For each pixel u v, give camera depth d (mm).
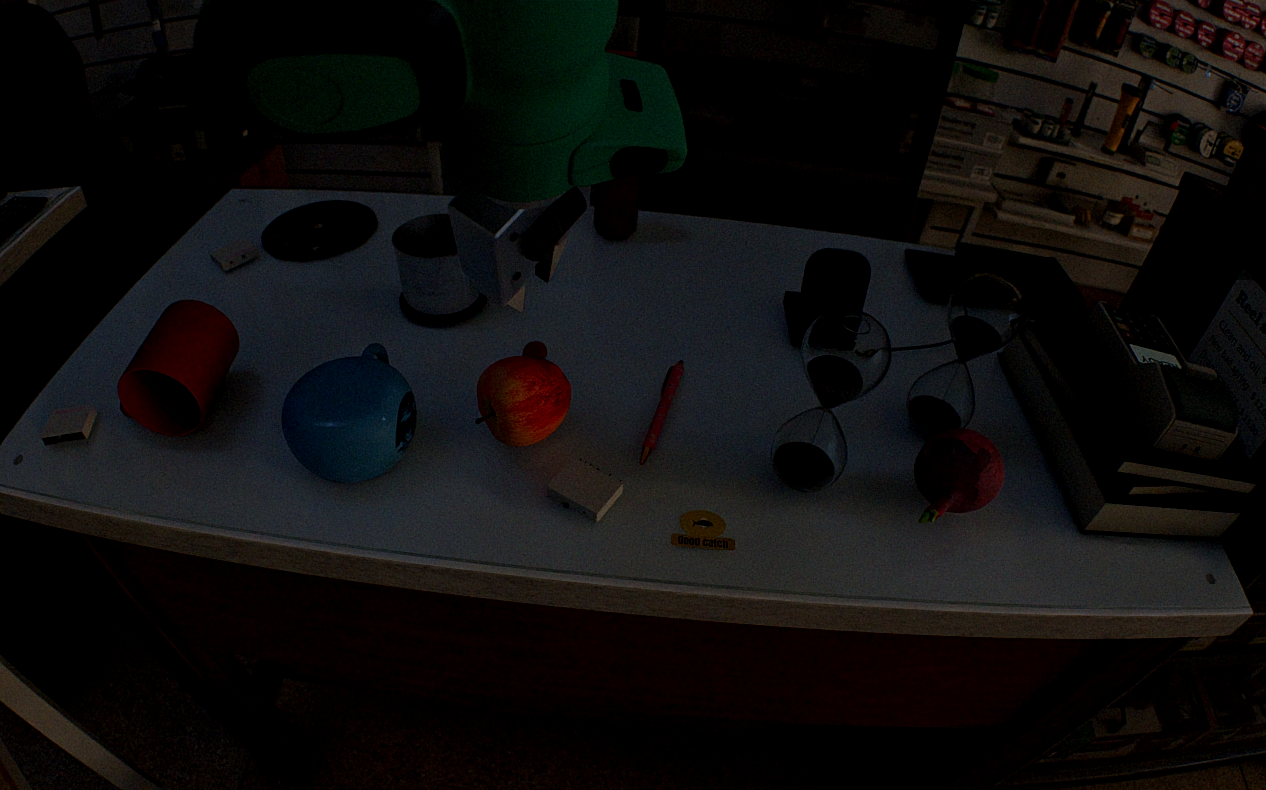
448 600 555
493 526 515
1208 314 605
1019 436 627
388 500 525
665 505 540
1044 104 1750
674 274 785
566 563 495
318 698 1124
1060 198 1904
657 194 1071
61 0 1617
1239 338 556
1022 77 1706
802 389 653
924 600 489
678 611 503
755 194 1059
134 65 1816
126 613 631
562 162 321
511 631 584
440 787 642
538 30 237
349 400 503
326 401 501
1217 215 572
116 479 515
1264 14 1371
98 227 1237
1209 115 1649
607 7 249
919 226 2091
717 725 993
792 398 643
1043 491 576
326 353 647
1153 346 567
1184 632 500
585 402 620
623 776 1075
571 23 240
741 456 584
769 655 582
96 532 509
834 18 876
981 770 760
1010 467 595
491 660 630
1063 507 563
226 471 532
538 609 552
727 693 645
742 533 525
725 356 681
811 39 899
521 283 453
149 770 982
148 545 512
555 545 506
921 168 996
